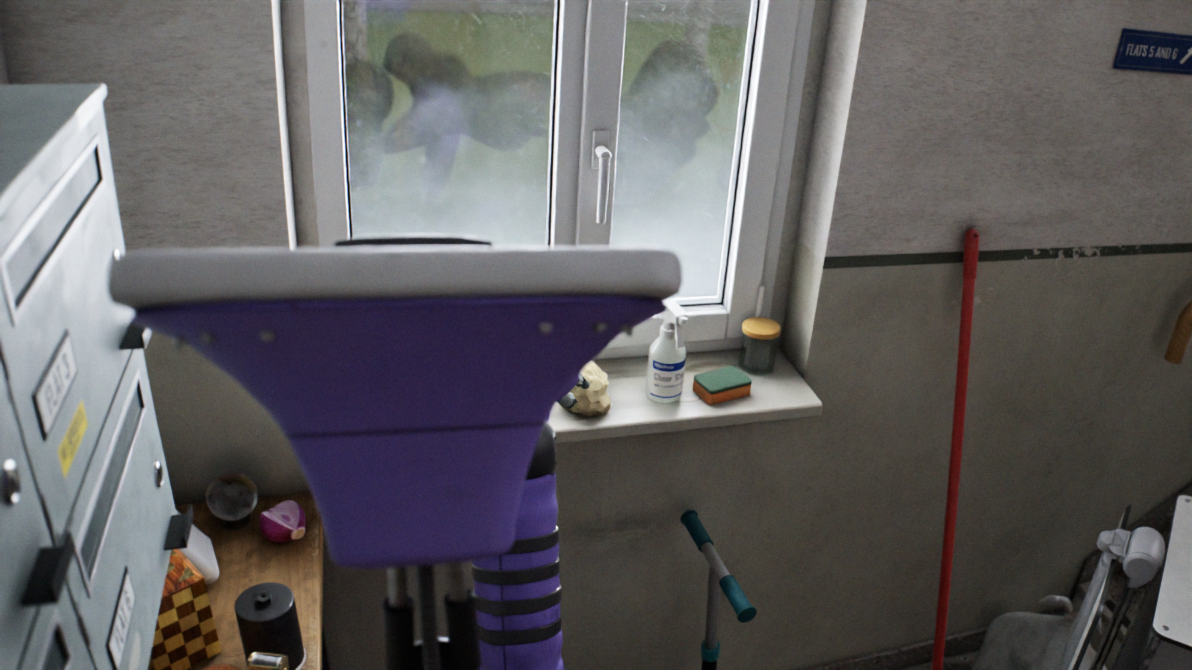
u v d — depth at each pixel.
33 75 1.153
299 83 1.405
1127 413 2.290
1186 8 1.801
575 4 1.505
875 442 2.011
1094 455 2.316
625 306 0.544
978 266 1.896
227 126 1.278
